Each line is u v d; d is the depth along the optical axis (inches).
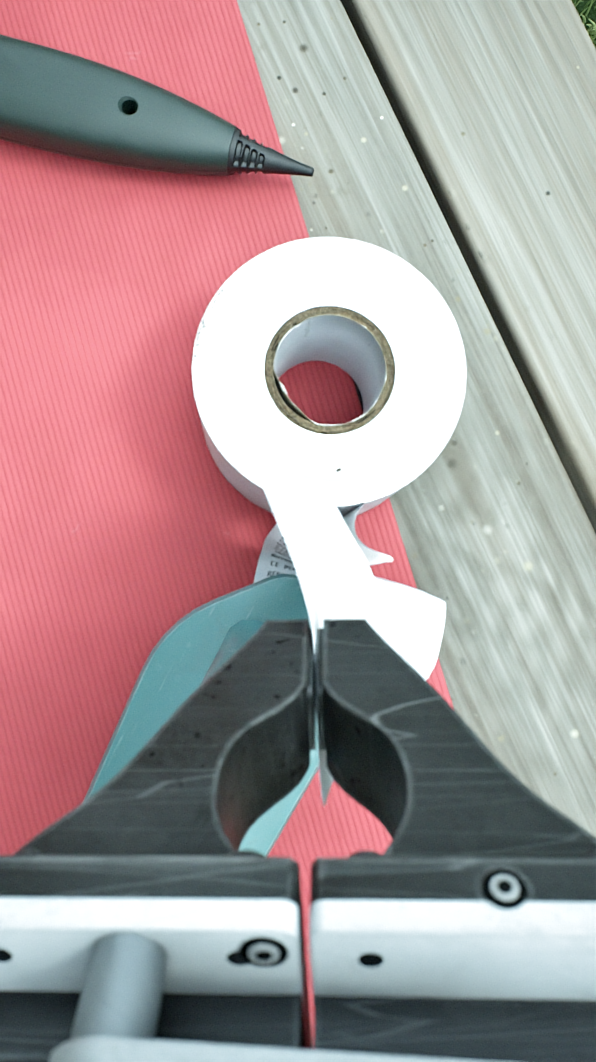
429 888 4.02
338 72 12.88
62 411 12.04
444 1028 3.97
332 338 11.18
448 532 12.28
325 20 12.95
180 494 12.00
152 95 11.63
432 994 4.08
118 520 11.93
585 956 3.87
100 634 11.77
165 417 12.10
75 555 11.86
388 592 11.13
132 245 12.31
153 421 12.08
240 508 12.02
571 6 13.17
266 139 12.55
